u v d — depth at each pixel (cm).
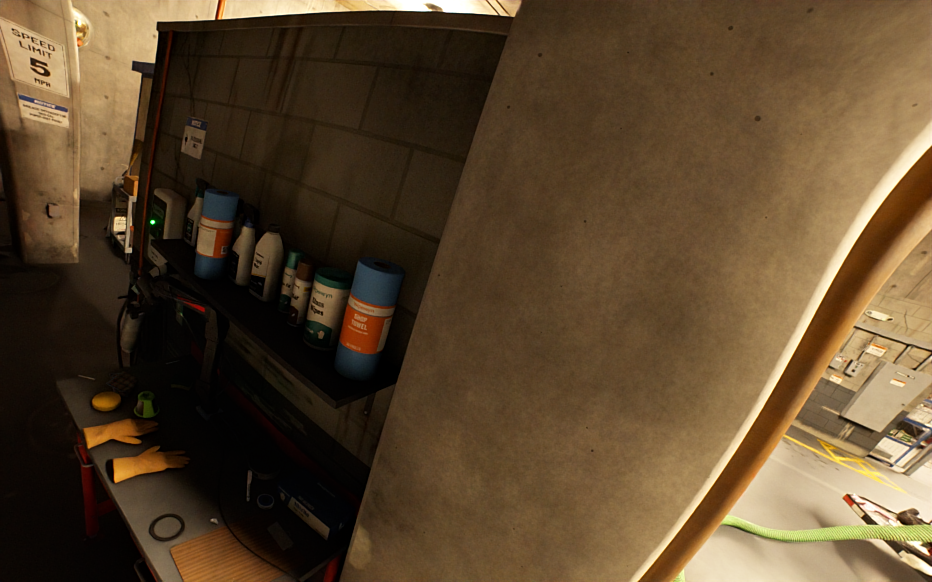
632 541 59.0
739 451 67.6
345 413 122.6
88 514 145.1
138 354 182.8
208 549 93.3
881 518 323.4
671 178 51.3
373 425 117.0
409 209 101.9
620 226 55.9
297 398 134.5
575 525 64.0
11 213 339.3
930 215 50.9
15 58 289.6
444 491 77.5
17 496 158.4
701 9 45.3
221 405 151.1
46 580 136.3
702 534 72.0
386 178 104.5
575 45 55.1
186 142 162.4
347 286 99.8
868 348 571.1
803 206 42.7
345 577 99.6
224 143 144.8
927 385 538.7
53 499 160.7
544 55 57.8
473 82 88.8
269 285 116.9
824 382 612.2
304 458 134.8
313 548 107.6
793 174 42.8
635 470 58.1
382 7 778.4
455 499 76.4
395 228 104.7
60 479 169.5
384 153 104.0
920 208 50.9
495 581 73.9
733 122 45.7
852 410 583.6
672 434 54.7
